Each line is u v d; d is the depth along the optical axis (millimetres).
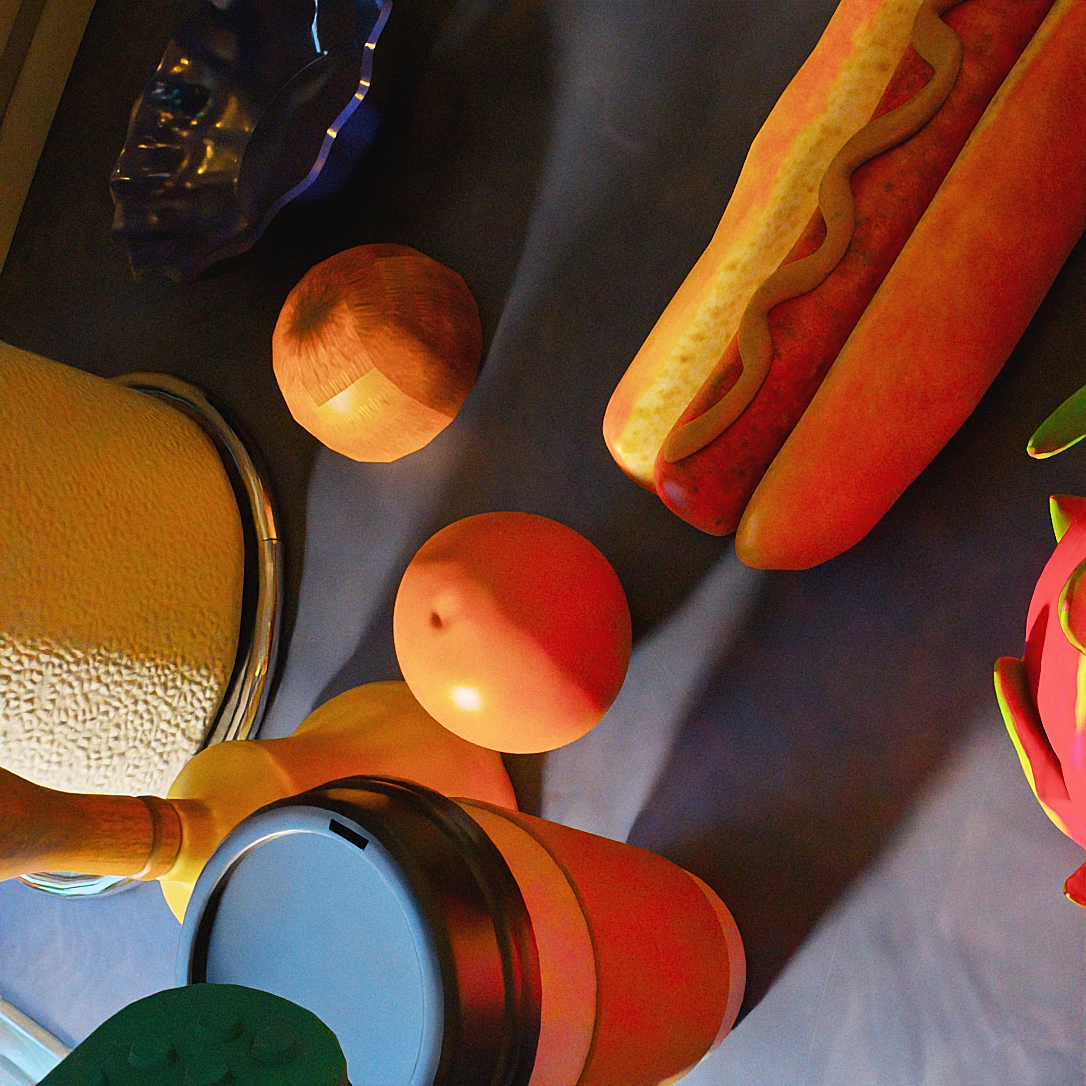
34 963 398
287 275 395
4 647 304
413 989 187
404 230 371
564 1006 198
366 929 194
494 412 340
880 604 272
